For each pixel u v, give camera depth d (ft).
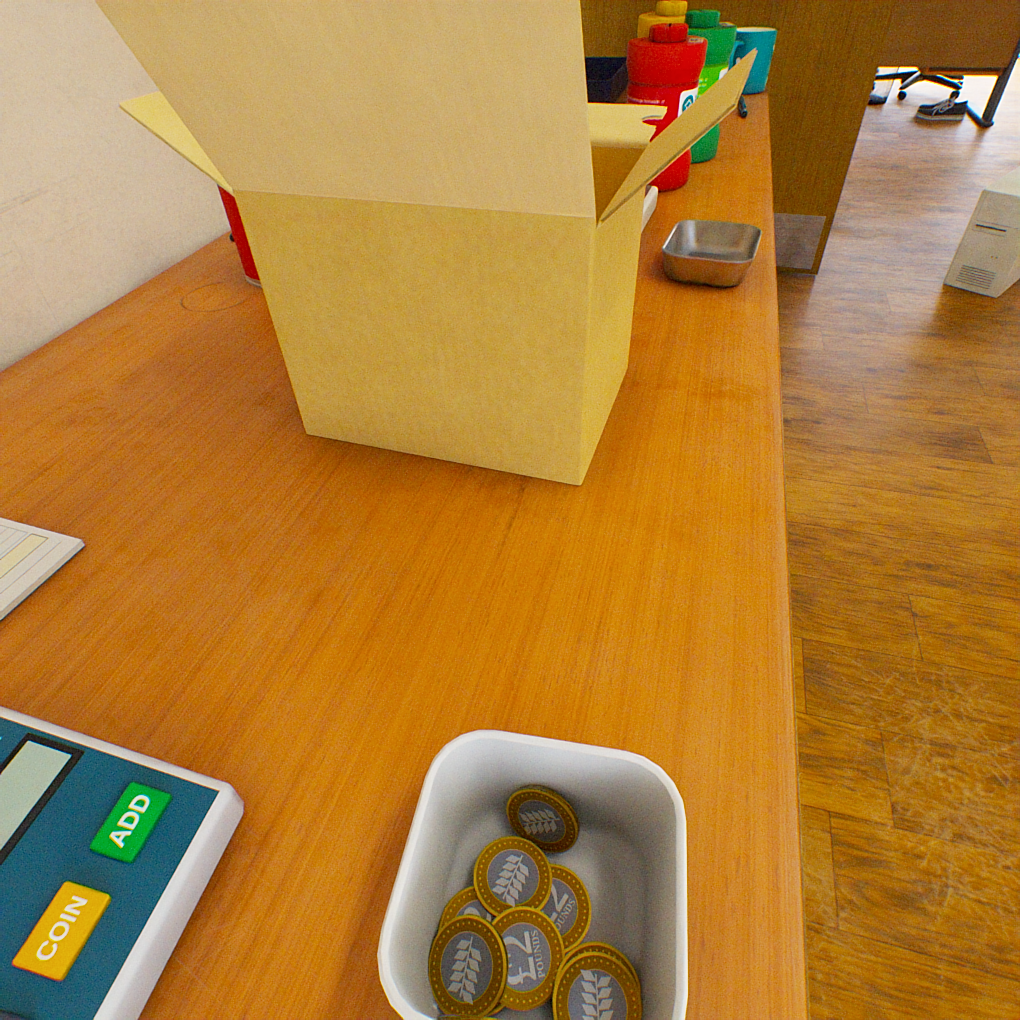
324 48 0.825
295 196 1.107
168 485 1.377
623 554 1.184
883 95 15.188
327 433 1.471
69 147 1.925
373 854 0.819
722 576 1.137
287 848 0.827
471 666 1.019
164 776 0.803
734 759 0.893
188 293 2.102
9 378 1.736
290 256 1.191
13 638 1.091
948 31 12.052
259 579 1.170
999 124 12.937
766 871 0.789
